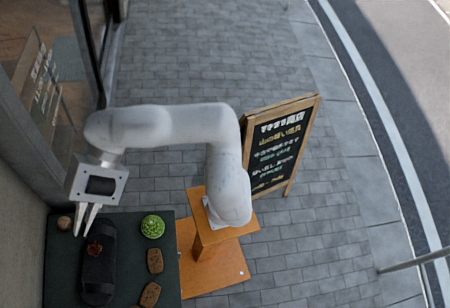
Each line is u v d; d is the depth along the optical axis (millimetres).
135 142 519
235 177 588
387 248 1963
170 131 550
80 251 801
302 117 1457
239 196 603
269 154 1544
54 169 703
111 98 2203
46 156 651
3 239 555
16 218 630
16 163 606
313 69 2772
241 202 625
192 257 1720
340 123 2477
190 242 1763
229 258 1754
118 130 511
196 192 1057
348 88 2733
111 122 510
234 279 1694
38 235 753
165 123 525
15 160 595
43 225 798
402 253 1960
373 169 2296
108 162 582
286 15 3192
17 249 616
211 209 956
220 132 554
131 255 826
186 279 1649
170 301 781
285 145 1563
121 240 842
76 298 732
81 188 567
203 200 1041
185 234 1782
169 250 854
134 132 510
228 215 668
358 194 2150
